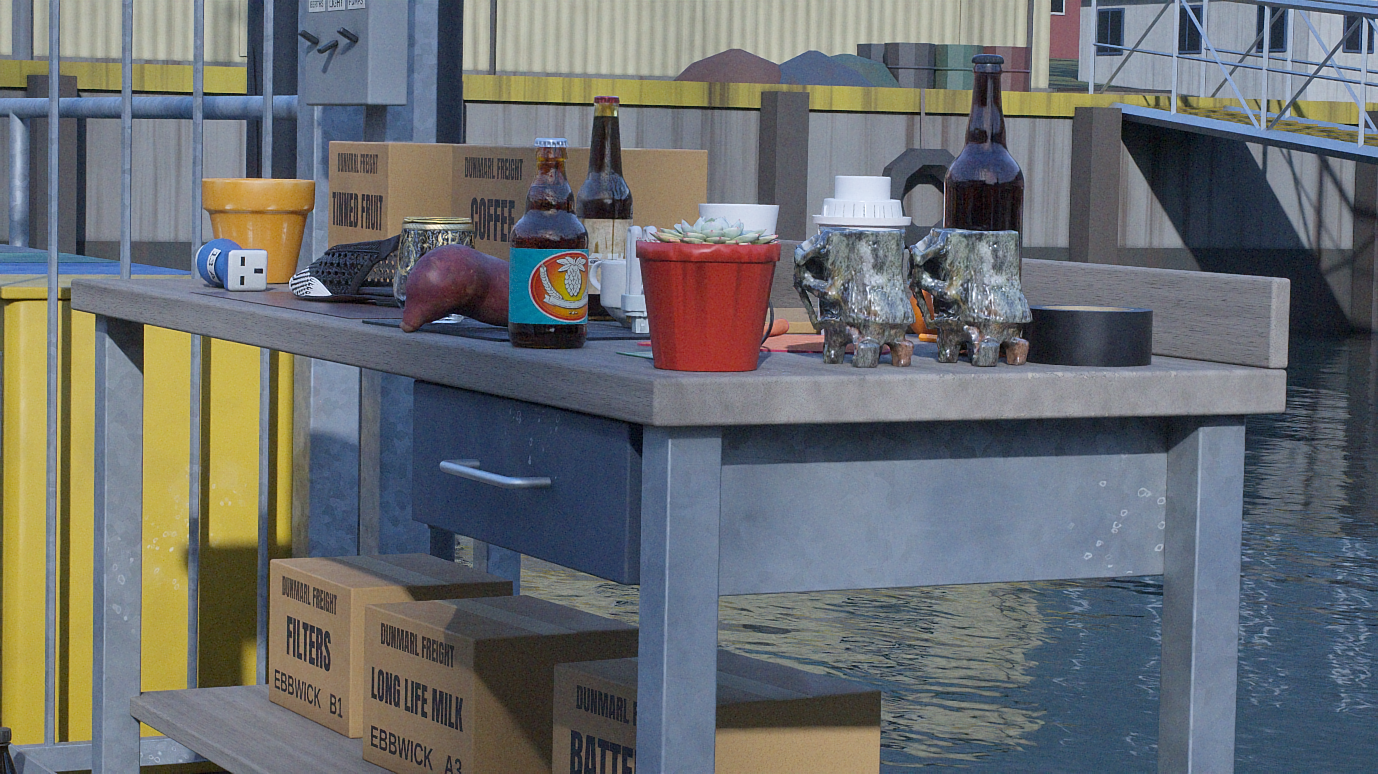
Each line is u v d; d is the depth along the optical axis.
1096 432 2.863
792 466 2.729
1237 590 2.882
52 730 4.848
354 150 4.079
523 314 2.912
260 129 6.093
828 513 2.748
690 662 2.644
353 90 4.542
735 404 2.616
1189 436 2.865
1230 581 2.878
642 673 2.669
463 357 2.939
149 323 3.800
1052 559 2.852
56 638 4.944
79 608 4.957
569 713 3.284
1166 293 2.989
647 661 2.660
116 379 4.059
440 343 2.991
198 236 4.889
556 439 2.806
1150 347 2.873
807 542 2.741
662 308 2.663
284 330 3.374
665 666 2.635
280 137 6.050
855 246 2.756
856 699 3.175
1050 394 2.749
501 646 3.478
